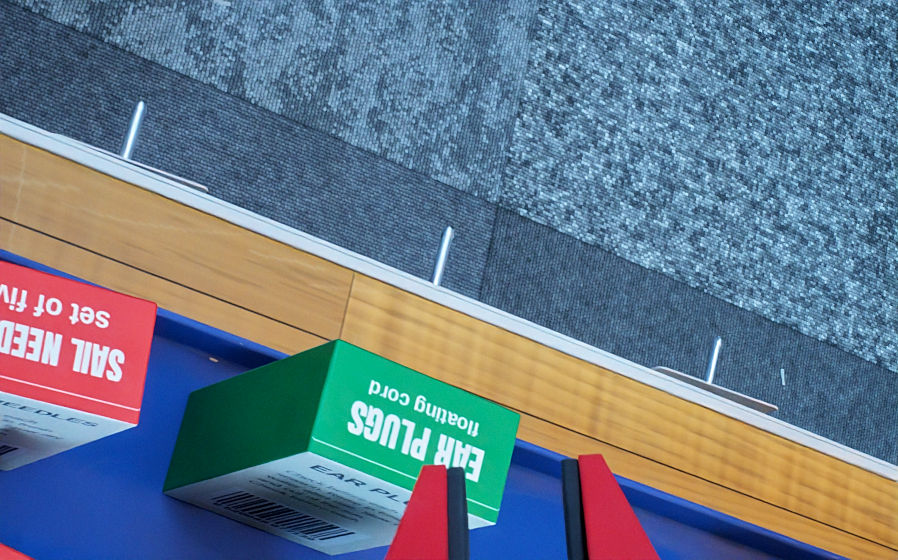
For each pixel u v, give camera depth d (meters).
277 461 0.613
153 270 0.697
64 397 0.564
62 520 0.662
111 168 0.696
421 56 1.884
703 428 0.795
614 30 1.997
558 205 1.926
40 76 1.699
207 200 0.712
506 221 1.894
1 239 0.673
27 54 1.698
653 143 1.993
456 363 0.747
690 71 2.033
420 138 1.867
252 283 0.714
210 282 0.706
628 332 1.937
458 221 1.869
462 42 1.908
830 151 2.102
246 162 1.777
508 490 0.744
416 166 1.859
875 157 2.130
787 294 2.039
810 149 2.089
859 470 0.829
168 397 0.687
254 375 0.649
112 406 0.570
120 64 1.737
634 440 0.778
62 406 0.563
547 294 1.901
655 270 1.966
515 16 1.943
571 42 1.969
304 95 1.817
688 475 0.787
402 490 0.611
